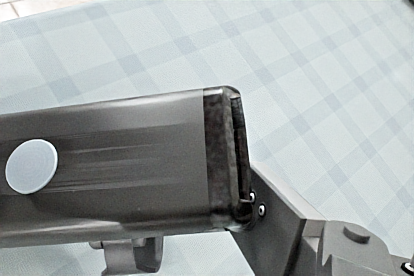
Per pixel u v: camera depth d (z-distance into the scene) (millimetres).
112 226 81
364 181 189
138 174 82
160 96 90
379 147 205
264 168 102
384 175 197
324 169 182
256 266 90
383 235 179
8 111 133
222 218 77
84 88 149
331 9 245
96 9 168
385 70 240
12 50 144
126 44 167
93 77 153
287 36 215
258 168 101
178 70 172
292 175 172
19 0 1144
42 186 85
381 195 190
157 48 173
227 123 84
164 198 80
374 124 212
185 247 138
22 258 116
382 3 277
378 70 237
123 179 82
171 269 132
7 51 143
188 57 178
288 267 78
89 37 160
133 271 109
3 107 133
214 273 138
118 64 160
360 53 237
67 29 158
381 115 218
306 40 220
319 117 196
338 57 226
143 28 174
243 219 79
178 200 79
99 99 150
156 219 79
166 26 181
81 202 82
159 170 82
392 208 189
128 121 88
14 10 1122
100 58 158
